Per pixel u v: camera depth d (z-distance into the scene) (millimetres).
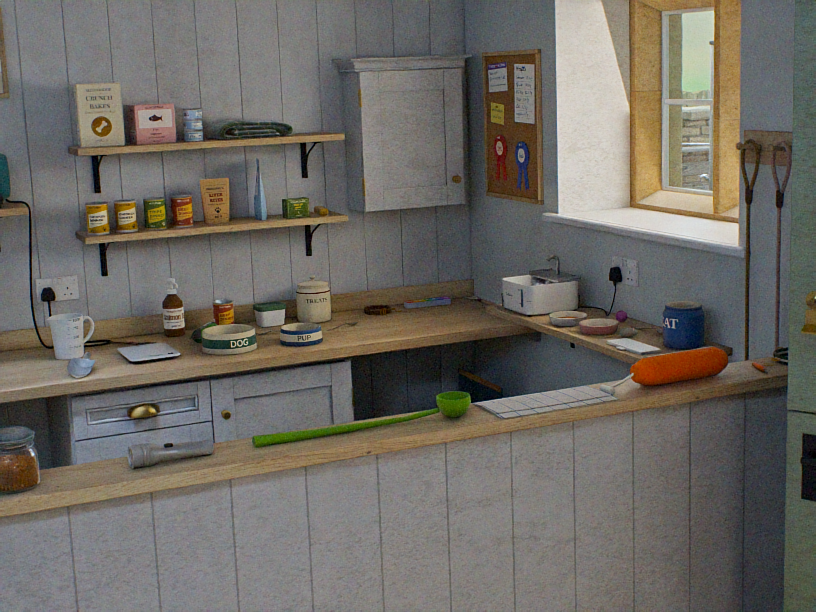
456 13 4926
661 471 2867
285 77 4687
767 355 3477
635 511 2855
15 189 4359
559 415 2697
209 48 4556
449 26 4922
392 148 4719
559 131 4391
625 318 4004
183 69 4529
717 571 2980
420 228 5006
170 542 2418
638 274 4016
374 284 4963
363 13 4771
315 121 4761
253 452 2482
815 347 2620
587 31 4375
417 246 5013
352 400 4360
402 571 2634
